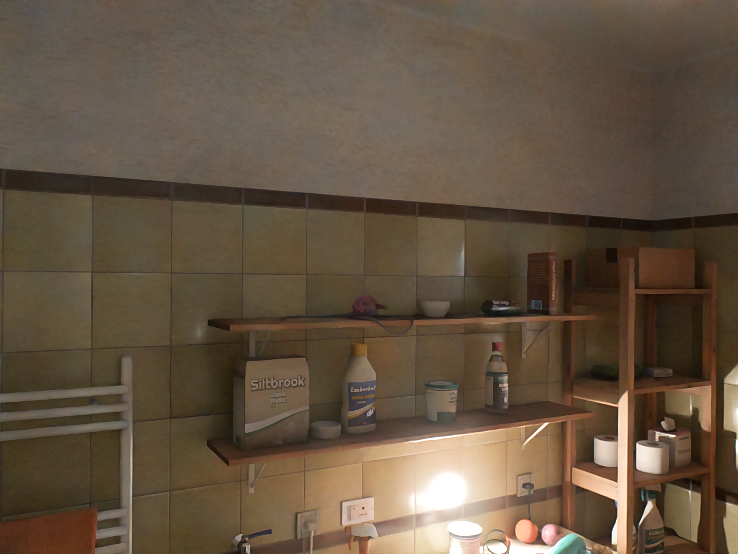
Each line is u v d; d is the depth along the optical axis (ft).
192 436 5.739
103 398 5.375
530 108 7.703
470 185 7.270
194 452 5.748
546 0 6.617
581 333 8.109
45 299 5.161
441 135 7.071
